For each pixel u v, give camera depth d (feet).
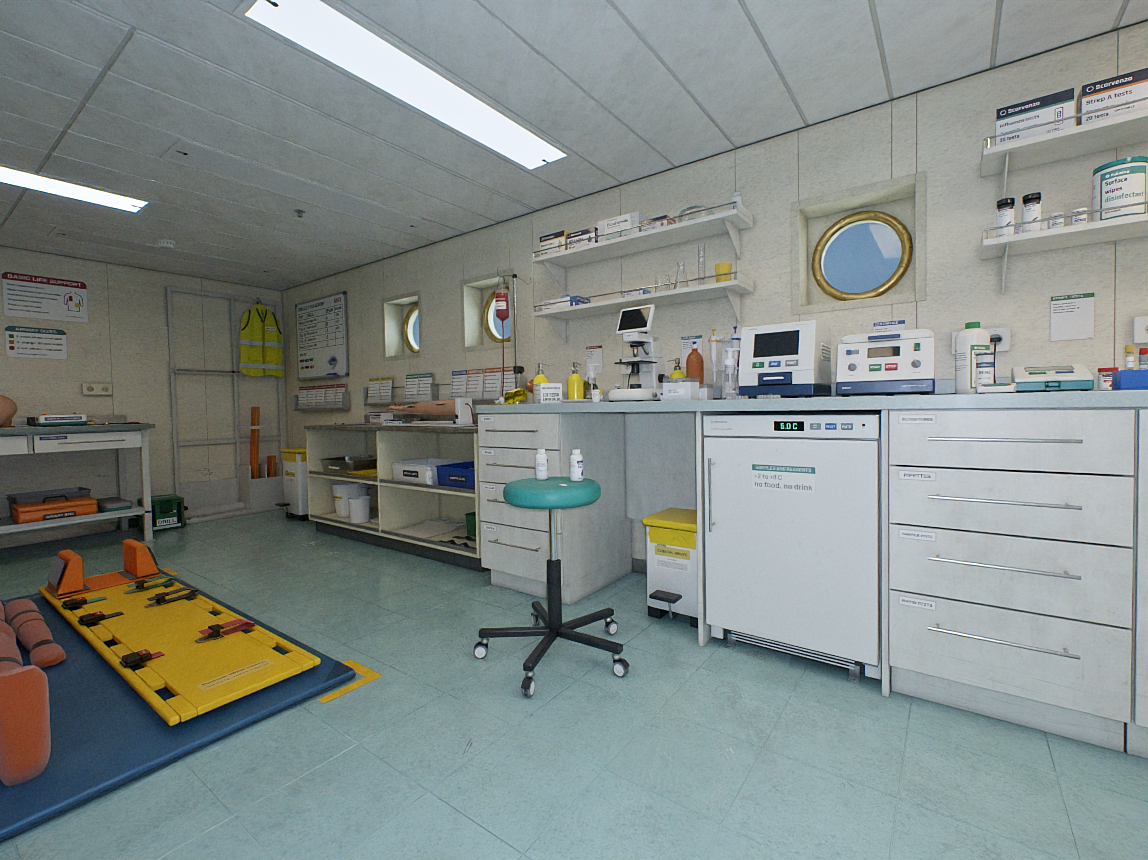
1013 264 5.886
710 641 6.319
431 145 7.426
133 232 10.741
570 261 9.178
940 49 5.591
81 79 5.813
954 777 3.975
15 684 4.023
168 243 11.223
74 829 3.639
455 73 5.862
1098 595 4.118
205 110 6.457
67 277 12.260
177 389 14.002
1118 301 5.404
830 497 5.315
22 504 10.685
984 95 5.984
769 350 6.105
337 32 5.150
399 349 13.377
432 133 7.100
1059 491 4.232
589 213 9.277
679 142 7.472
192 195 8.972
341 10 4.861
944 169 6.228
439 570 9.291
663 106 6.559
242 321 14.987
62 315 12.185
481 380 10.915
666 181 8.372
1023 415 4.347
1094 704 4.154
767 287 7.496
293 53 5.457
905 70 5.937
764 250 7.503
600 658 5.948
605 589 8.171
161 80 5.856
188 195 8.969
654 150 7.716
